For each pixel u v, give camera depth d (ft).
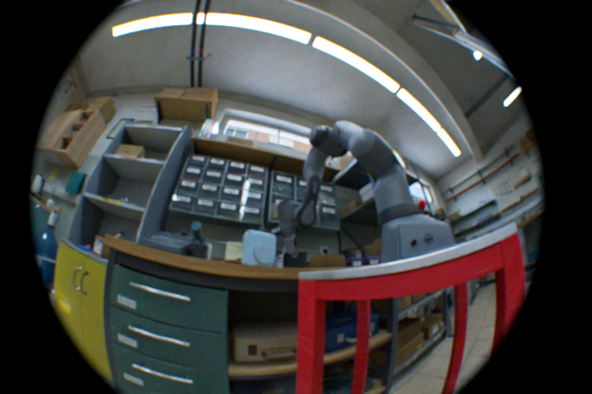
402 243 0.941
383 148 1.265
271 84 5.344
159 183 2.487
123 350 0.587
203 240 2.057
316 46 3.725
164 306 1.074
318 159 2.528
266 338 1.466
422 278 0.510
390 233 1.059
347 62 4.277
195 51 3.656
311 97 5.853
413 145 7.530
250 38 3.581
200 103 3.940
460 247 0.422
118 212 2.305
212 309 1.251
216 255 3.201
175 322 1.043
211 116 4.436
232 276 1.514
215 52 3.878
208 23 2.690
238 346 1.319
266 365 1.219
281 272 1.599
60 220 1.481
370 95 5.395
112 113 3.250
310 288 0.890
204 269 1.353
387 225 1.127
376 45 3.404
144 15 1.506
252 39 3.623
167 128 2.962
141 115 3.921
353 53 3.905
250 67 4.629
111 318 0.708
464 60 2.207
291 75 4.986
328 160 5.786
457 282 0.380
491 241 0.305
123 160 2.318
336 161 5.977
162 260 1.225
